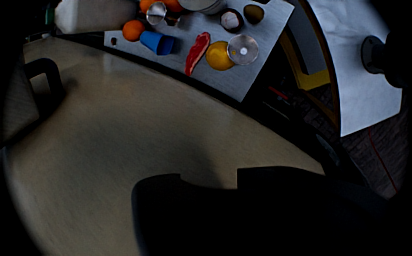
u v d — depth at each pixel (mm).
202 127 228
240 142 237
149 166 138
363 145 645
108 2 158
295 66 558
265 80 803
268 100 579
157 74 333
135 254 64
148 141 163
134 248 68
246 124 299
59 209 52
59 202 56
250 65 281
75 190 76
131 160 133
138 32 265
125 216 87
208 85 353
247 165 199
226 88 340
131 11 243
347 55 147
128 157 133
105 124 150
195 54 302
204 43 277
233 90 336
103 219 74
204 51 291
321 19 135
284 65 690
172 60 342
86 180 89
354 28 98
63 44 325
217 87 348
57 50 255
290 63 572
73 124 121
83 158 103
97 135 132
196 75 347
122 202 95
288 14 171
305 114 812
